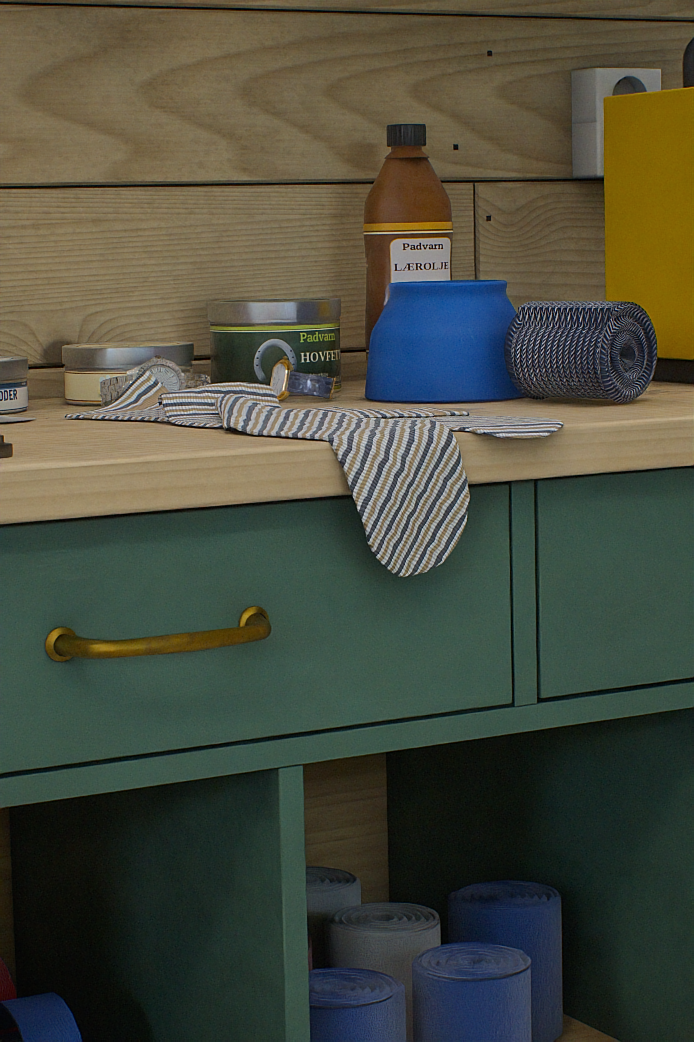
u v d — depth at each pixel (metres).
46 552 1.403
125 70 1.935
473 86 2.096
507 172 2.122
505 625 1.566
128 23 1.933
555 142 2.143
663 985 1.759
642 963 1.780
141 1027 1.725
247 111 1.992
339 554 1.500
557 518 1.578
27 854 1.903
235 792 1.553
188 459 1.421
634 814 1.774
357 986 1.613
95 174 1.931
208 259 1.987
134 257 1.955
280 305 1.867
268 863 1.518
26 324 1.915
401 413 1.596
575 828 1.845
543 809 1.884
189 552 1.449
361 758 2.092
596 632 1.602
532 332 1.738
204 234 1.984
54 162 1.913
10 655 1.398
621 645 1.613
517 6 2.110
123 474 1.402
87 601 1.419
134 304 1.959
